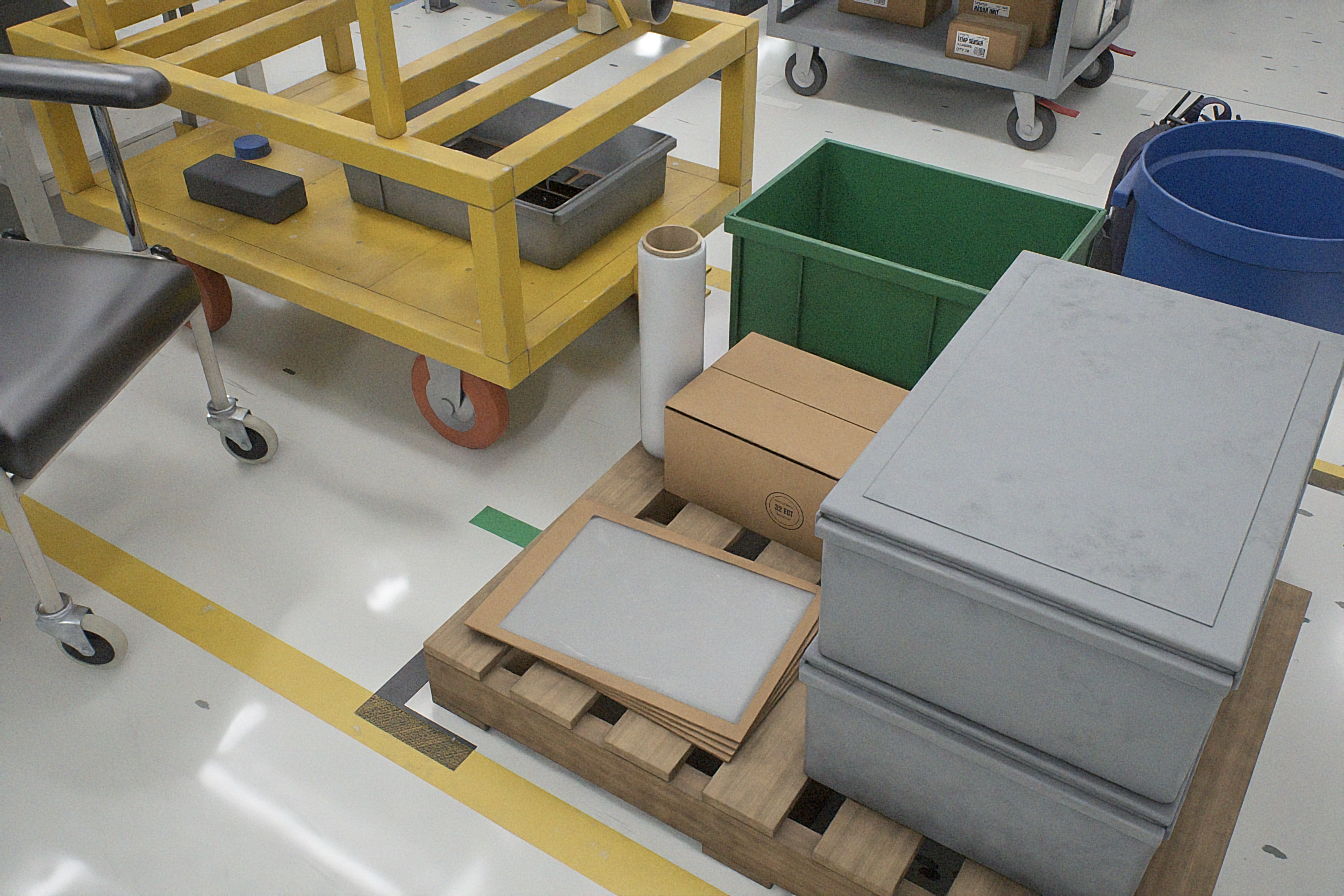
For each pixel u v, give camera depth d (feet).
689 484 6.212
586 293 6.802
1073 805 4.096
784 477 5.774
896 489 4.092
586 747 5.218
